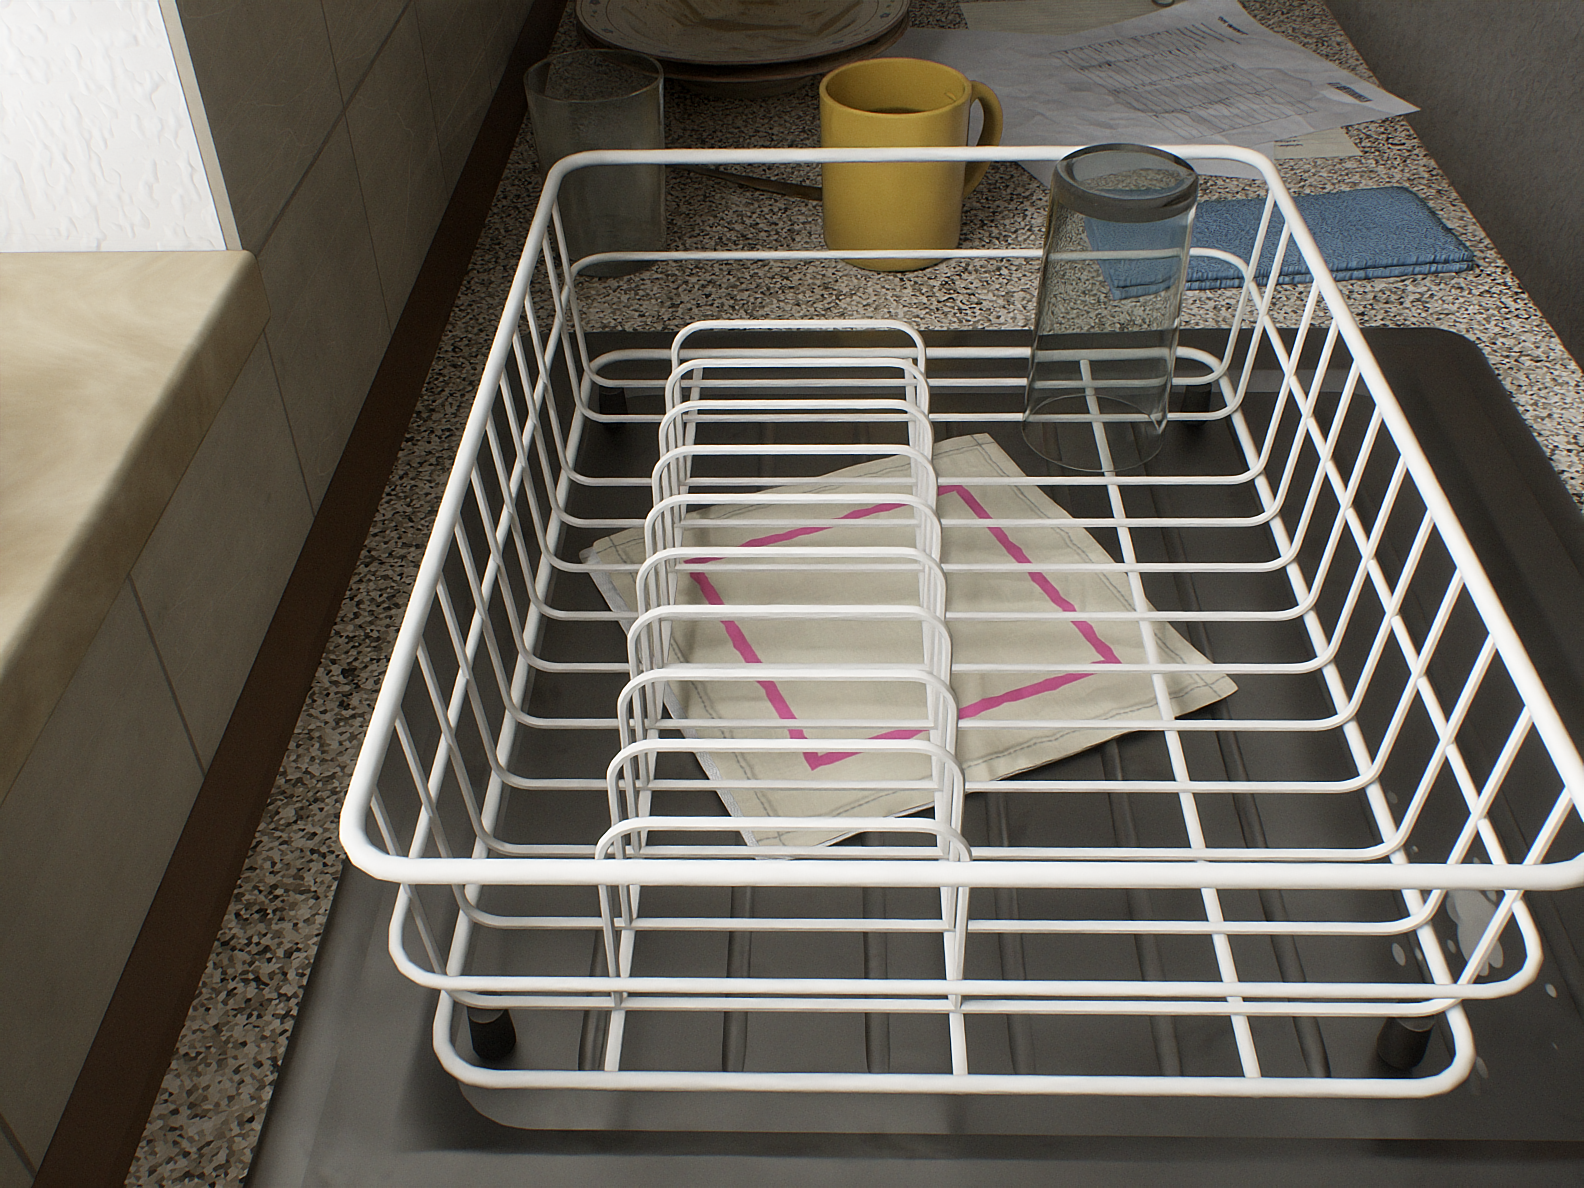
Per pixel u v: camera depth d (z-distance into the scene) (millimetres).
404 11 793
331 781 568
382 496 705
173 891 507
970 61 1086
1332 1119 459
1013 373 771
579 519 652
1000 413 754
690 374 776
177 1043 483
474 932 518
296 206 632
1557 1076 469
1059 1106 465
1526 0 1529
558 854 513
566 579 662
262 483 594
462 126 917
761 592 645
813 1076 444
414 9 812
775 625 629
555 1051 483
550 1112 467
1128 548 634
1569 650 605
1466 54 1565
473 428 525
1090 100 1029
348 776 570
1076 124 999
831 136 820
